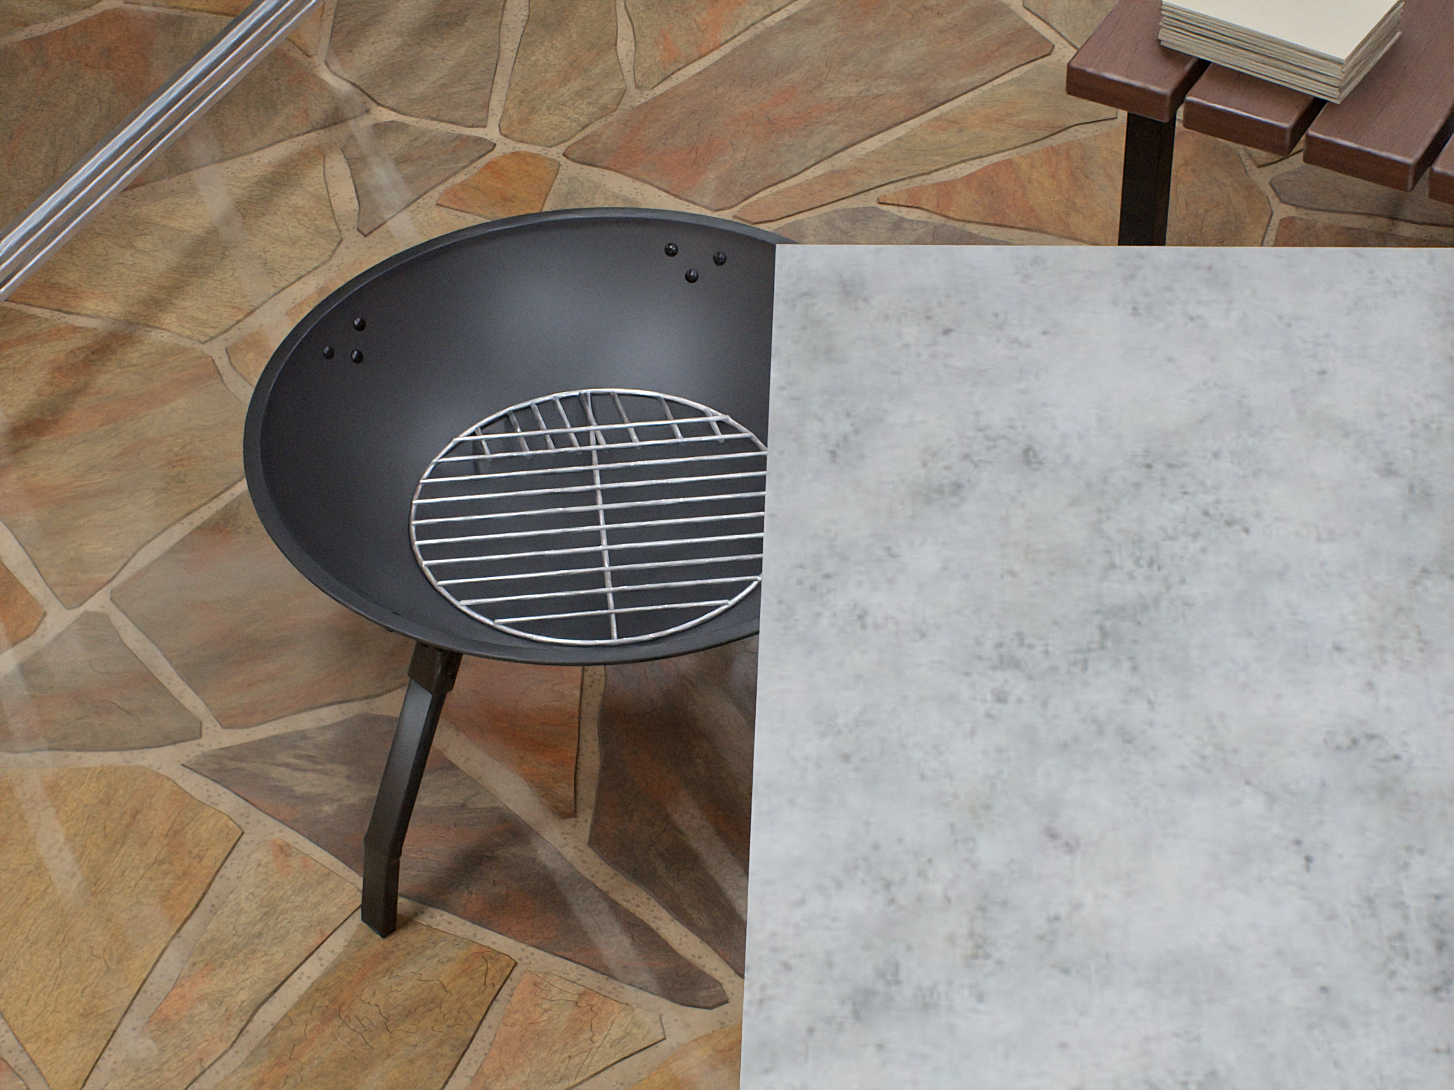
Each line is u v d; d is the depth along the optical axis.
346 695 2.651
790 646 1.623
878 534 1.681
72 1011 2.420
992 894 1.503
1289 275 1.826
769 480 1.713
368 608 2.307
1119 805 1.541
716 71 3.272
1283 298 1.812
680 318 2.626
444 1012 2.411
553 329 2.631
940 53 3.286
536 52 3.305
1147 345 1.785
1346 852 1.516
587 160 3.170
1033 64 3.272
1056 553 1.667
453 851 2.526
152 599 2.738
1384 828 1.526
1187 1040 1.439
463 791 2.571
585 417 2.614
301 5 3.022
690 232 2.624
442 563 2.472
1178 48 2.510
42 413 2.916
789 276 1.837
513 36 3.330
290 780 2.584
